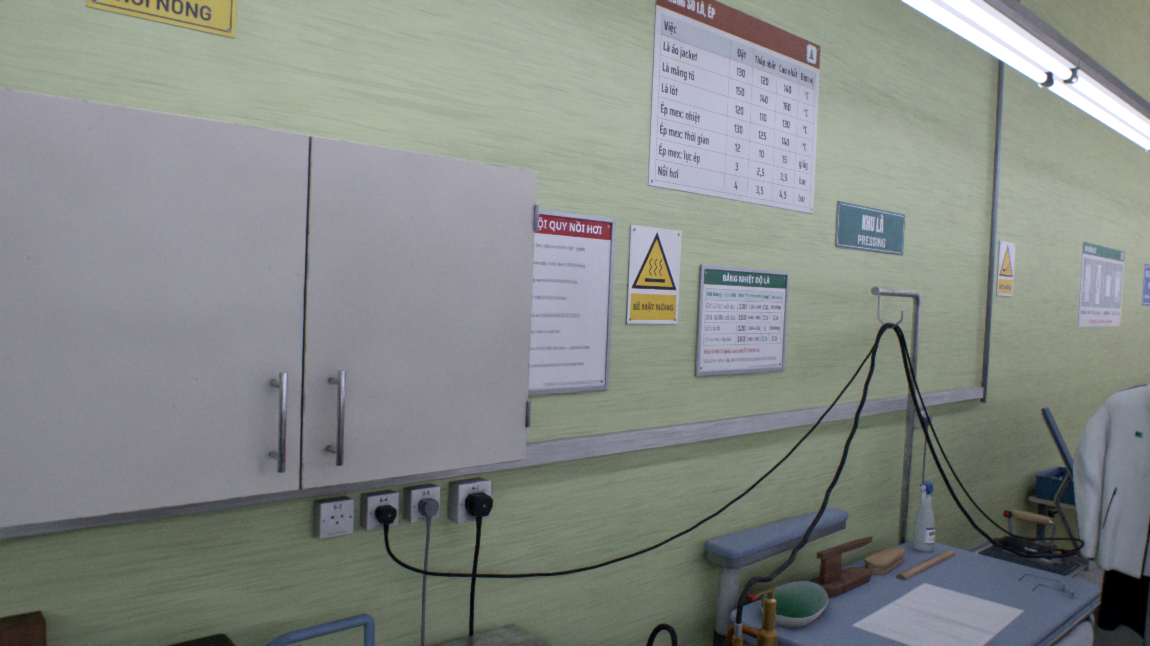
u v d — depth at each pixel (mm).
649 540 2217
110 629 1329
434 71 1685
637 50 2077
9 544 1225
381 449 1337
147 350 1089
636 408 2151
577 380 1998
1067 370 4510
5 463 983
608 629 2130
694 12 2211
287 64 1477
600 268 2028
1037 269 4092
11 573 1228
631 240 2095
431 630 1759
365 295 1302
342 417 1240
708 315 2321
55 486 1022
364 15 1572
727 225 2364
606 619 2123
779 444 2609
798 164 2585
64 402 1024
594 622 2093
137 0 1300
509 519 1887
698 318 2291
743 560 2284
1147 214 5520
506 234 1482
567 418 1990
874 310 2972
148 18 1313
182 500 1130
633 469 2157
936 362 3350
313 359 1249
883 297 3012
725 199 2351
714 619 2435
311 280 1240
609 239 2042
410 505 1672
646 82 2106
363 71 1579
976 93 3478
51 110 995
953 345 3453
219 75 1398
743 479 2489
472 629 1769
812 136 2630
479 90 1762
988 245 3648
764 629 1882
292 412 1231
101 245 1043
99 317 1047
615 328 2082
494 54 1783
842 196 2779
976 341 3617
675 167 2195
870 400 2972
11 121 967
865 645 2051
